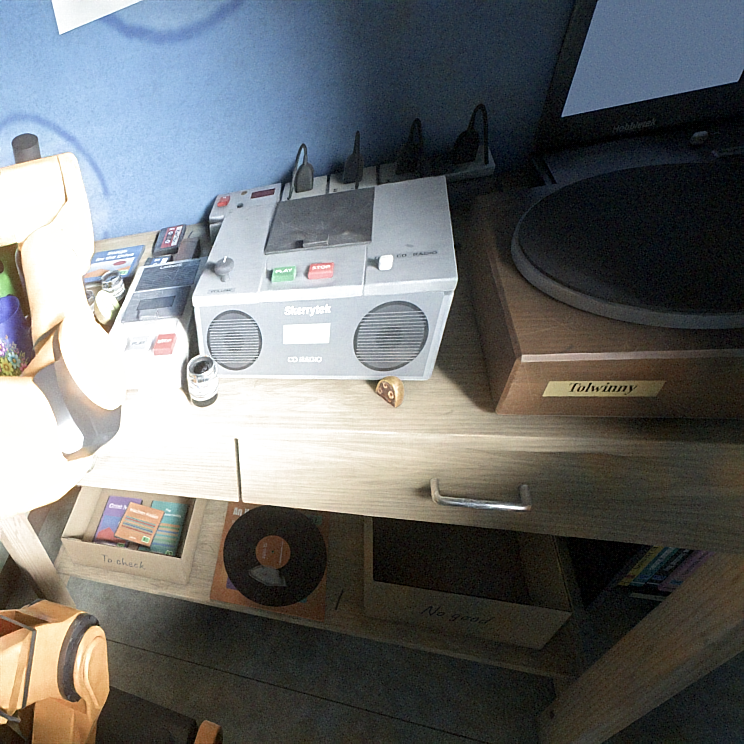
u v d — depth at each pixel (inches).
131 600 60.11
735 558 22.89
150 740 41.03
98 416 13.92
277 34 30.21
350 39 29.16
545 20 25.88
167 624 56.58
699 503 19.21
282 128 33.53
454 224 28.86
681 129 25.76
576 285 17.85
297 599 44.93
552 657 36.30
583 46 25.26
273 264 23.13
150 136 36.96
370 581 39.67
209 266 24.96
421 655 46.36
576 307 17.91
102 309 32.77
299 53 30.46
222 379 26.60
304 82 31.36
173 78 33.82
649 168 20.72
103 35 33.57
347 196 24.69
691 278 16.43
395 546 45.19
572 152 27.29
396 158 32.37
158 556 47.57
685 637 25.47
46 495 13.14
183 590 49.53
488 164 28.04
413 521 46.20
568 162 26.81
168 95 34.65
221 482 29.11
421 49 28.35
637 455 17.65
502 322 19.28
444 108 29.77
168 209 40.36
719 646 23.89
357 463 24.21
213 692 50.20
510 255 21.00
